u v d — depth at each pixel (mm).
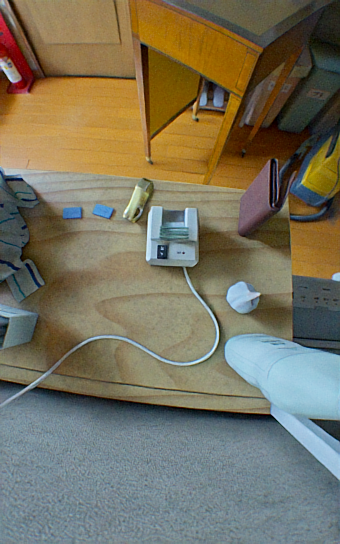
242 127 1246
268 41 387
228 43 426
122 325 304
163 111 942
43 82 1333
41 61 1241
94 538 112
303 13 427
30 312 304
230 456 210
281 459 207
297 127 1200
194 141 1215
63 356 276
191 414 297
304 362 162
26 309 308
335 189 936
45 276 320
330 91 937
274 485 169
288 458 208
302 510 139
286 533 119
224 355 296
